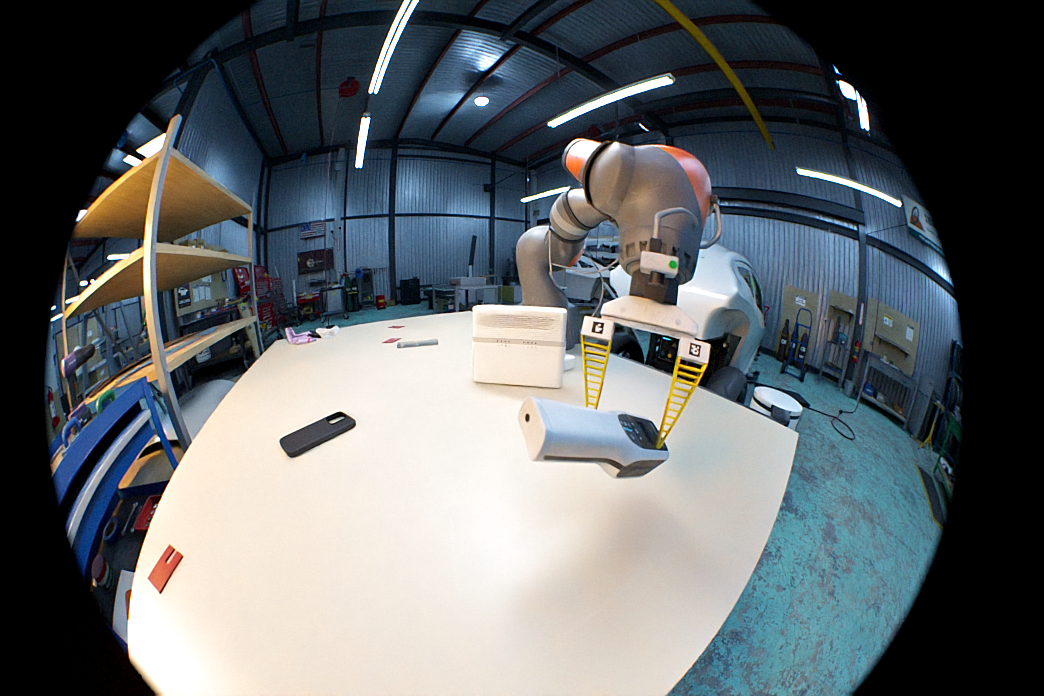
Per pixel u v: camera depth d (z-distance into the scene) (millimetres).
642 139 5514
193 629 83
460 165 8459
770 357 4405
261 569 201
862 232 1493
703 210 241
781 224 3372
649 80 1665
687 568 234
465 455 444
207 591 138
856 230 1647
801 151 1976
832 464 1206
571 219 698
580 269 5635
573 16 1673
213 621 111
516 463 427
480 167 8806
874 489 746
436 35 2271
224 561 187
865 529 548
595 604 215
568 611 211
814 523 829
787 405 903
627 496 353
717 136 3676
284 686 93
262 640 126
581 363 886
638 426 300
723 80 1949
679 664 136
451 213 9090
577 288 5912
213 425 458
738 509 297
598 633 185
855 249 1878
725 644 511
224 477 318
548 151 7977
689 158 223
